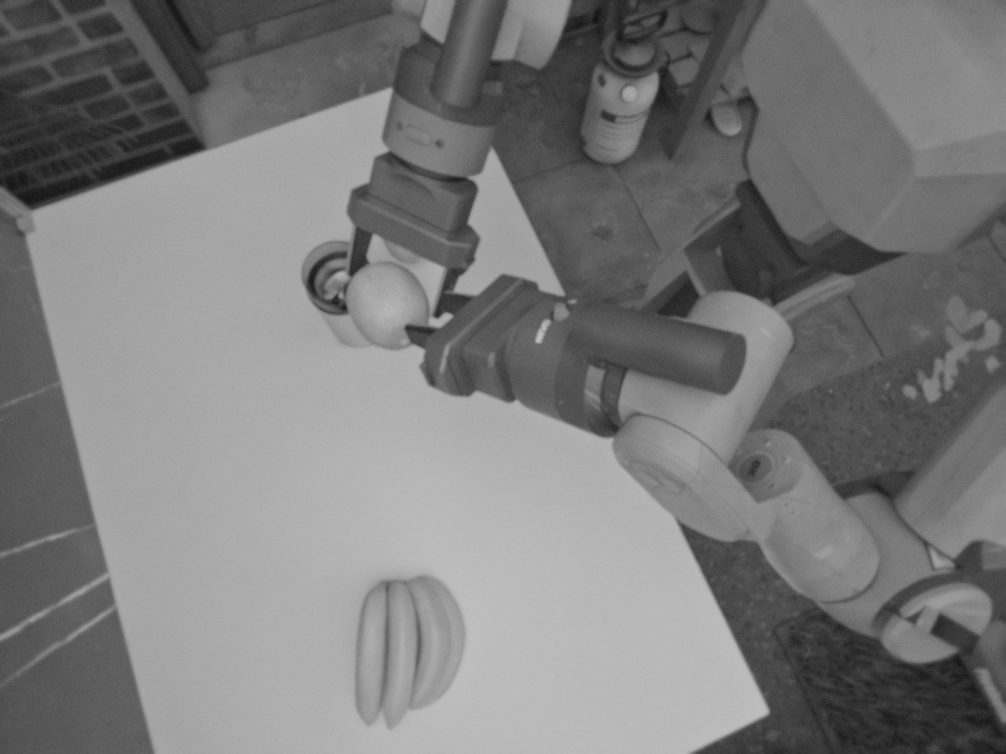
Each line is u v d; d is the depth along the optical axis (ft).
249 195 3.409
